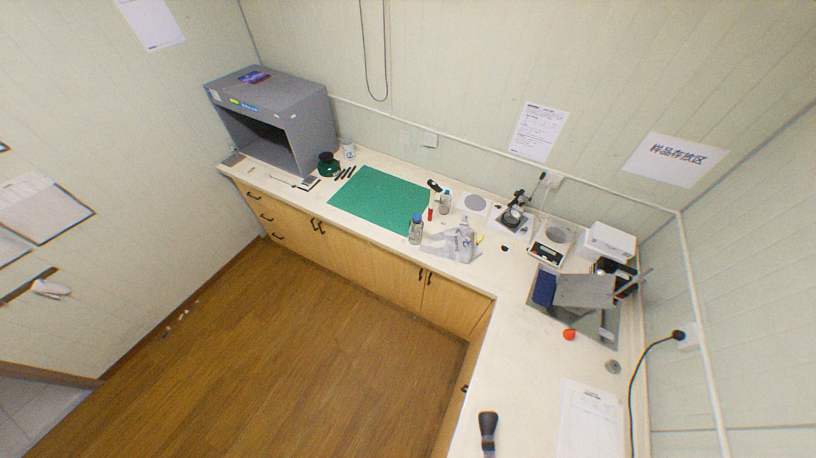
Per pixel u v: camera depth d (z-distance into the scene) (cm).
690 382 93.7
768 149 100.4
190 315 208.8
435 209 175.2
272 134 213.8
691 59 96.5
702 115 105.7
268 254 247.9
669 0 89.3
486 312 162.4
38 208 123.1
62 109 119.1
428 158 185.5
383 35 140.8
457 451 98.2
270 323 208.8
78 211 135.8
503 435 102.0
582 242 153.8
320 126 180.4
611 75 110.1
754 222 94.5
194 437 162.7
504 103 137.2
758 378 74.6
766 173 97.4
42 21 105.8
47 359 146.4
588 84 115.7
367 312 219.0
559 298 130.3
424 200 179.4
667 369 105.2
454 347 205.7
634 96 111.4
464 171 179.2
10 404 166.5
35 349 140.3
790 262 78.5
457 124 157.5
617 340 124.7
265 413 172.6
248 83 166.5
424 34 131.5
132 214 157.7
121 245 158.5
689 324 99.7
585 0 98.5
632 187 137.3
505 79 129.2
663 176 127.1
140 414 168.0
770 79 91.1
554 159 145.7
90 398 171.4
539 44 113.8
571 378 116.0
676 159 119.9
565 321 129.1
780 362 71.2
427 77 145.9
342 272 230.4
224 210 211.4
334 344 201.9
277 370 188.6
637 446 101.9
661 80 104.2
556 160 145.7
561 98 124.1
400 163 198.7
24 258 125.2
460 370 193.8
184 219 186.1
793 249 79.0
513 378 114.7
